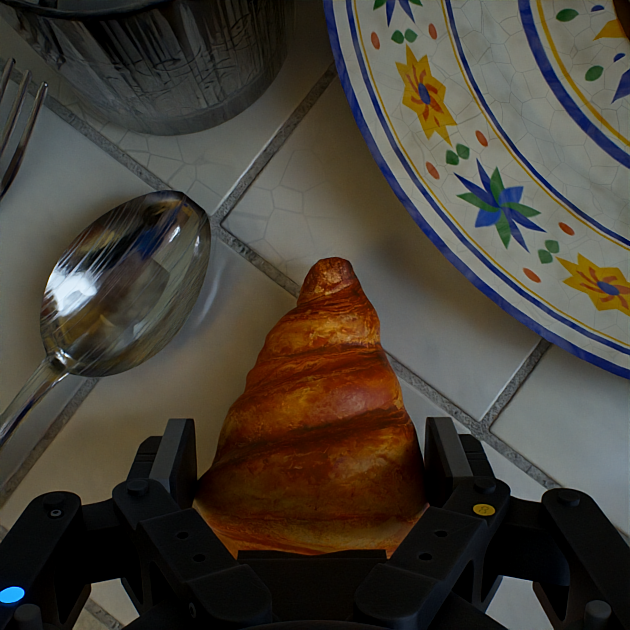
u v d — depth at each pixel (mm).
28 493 261
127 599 257
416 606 146
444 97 245
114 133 271
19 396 247
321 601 161
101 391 263
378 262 265
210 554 165
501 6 260
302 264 265
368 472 219
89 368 254
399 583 152
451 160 243
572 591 175
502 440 259
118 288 265
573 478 257
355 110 242
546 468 258
